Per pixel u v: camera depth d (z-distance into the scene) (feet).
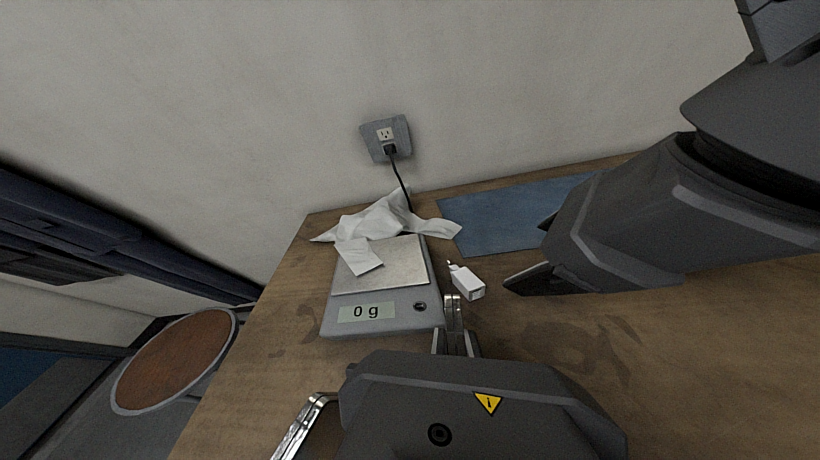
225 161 1.820
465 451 0.215
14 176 1.630
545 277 0.429
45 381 3.714
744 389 0.624
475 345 0.460
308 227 2.084
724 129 0.212
